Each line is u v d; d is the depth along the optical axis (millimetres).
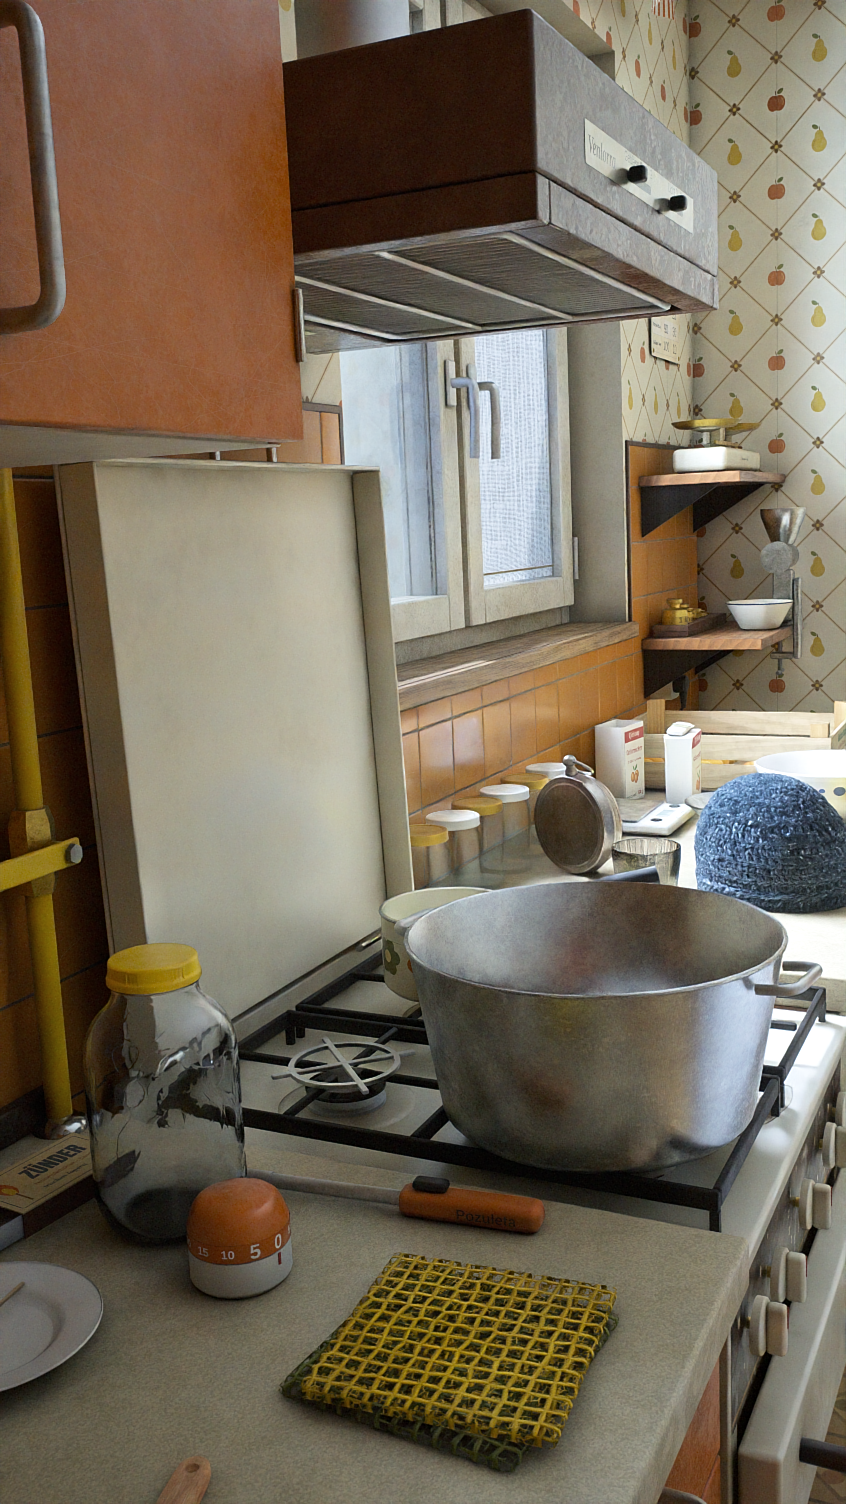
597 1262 891
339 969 1516
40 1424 754
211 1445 730
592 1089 972
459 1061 1029
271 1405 761
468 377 2055
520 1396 759
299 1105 1149
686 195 1201
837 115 2794
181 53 731
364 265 1054
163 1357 810
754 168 2882
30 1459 725
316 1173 1032
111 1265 915
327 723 1476
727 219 2923
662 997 950
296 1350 811
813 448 2927
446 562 2096
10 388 623
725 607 3069
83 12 660
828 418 2903
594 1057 963
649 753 2380
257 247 804
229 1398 769
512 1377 750
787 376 2925
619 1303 844
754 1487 976
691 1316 827
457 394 2130
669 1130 989
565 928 1242
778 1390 1040
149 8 705
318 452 1539
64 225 653
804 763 2237
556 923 1241
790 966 1033
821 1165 1304
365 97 920
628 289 1182
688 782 2197
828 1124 1282
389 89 911
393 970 1390
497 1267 891
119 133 687
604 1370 778
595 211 984
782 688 3044
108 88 678
